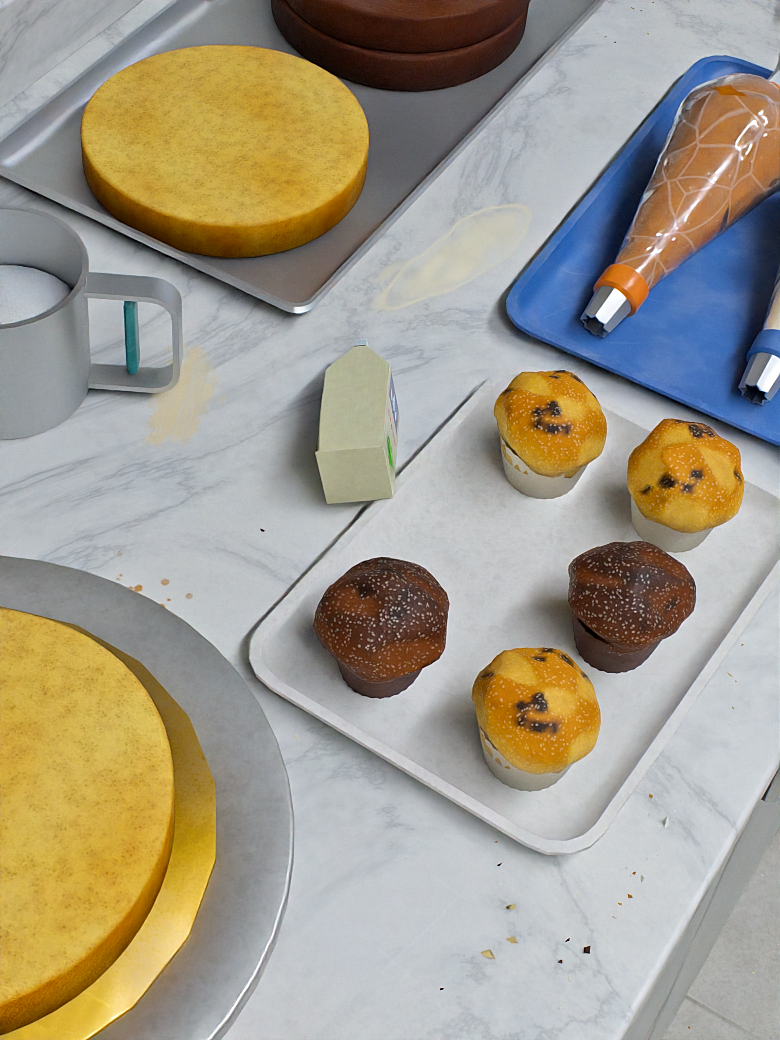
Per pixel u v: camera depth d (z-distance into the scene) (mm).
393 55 1303
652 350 1165
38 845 734
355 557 1028
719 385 1149
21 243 1084
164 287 1046
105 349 1132
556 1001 870
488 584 1030
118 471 1068
